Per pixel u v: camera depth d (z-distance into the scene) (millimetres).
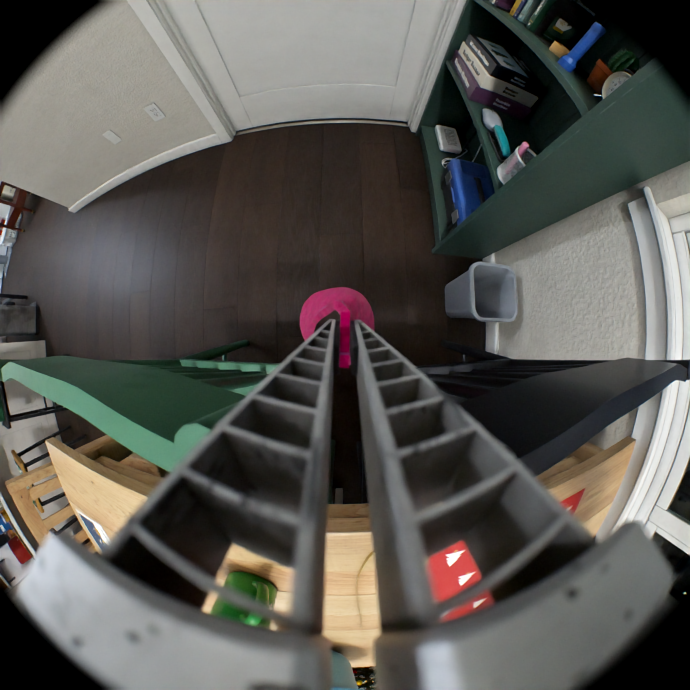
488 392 152
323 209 908
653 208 138
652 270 190
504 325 821
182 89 436
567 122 259
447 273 931
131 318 921
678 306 146
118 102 316
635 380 78
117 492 201
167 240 901
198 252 910
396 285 932
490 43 226
